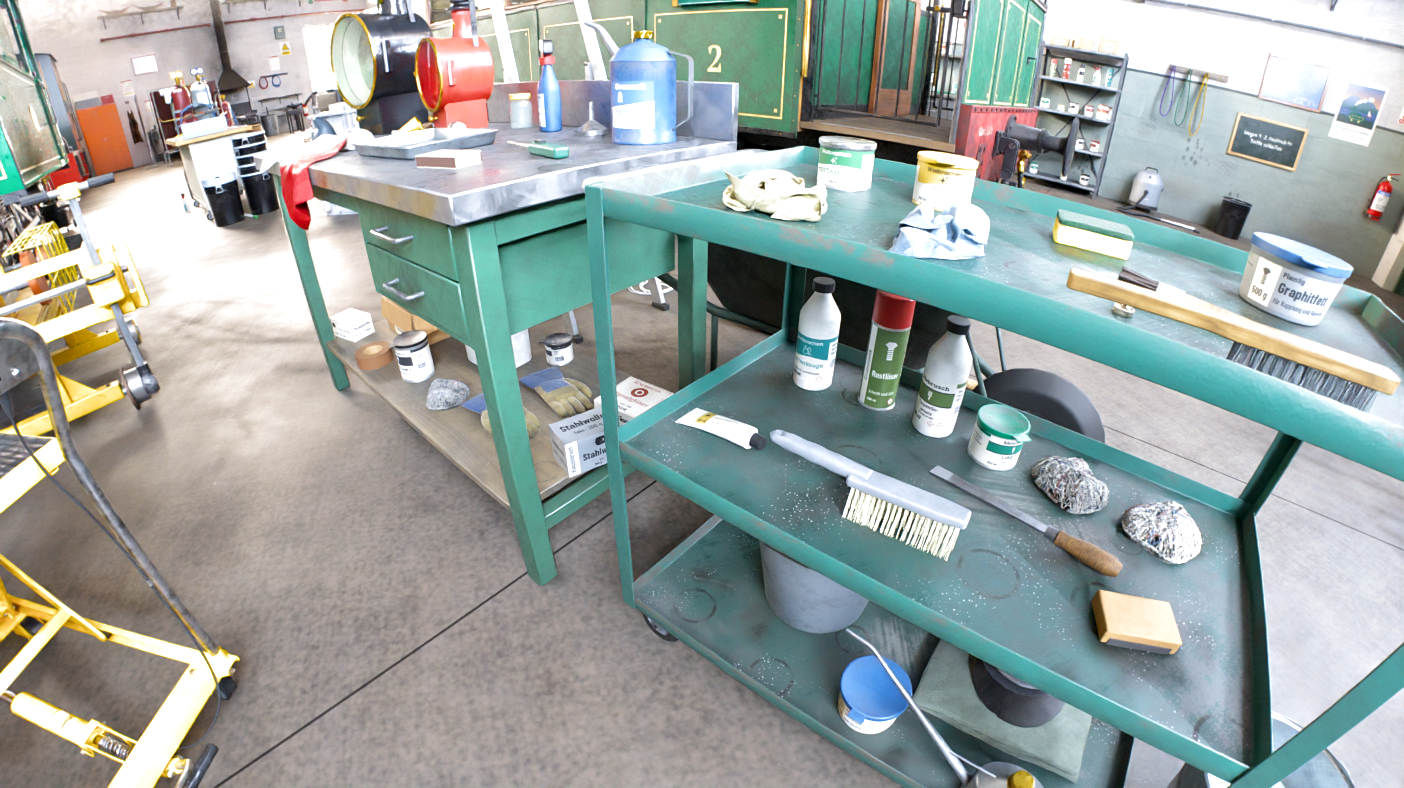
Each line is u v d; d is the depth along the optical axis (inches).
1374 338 17.67
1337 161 158.34
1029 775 25.51
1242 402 12.14
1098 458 33.05
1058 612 23.35
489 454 51.05
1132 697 19.28
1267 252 18.34
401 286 41.56
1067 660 21.15
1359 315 20.15
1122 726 18.13
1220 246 23.92
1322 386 12.81
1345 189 159.94
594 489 49.51
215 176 164.92
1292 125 164.56
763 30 112.78
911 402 38.51
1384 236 155.34
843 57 123.17
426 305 39.53
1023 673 20.48
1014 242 24.08
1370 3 128.74
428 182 31.42
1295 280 17.47
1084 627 22.51
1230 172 188.95
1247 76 169.17
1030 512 29.12
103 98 393.21
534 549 45.60
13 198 89.40
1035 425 35.25
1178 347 12.86
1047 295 18.47
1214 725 17.61
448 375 62.99
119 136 417.39
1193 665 20.12
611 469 33.94
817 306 36.64
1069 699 19.41
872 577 25.63
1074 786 27.83
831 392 39.41
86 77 382.49
